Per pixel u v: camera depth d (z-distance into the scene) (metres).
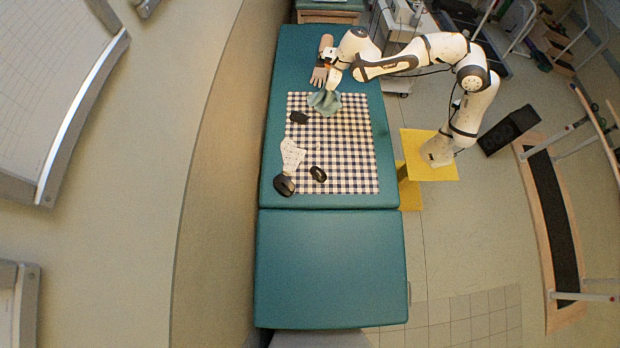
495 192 1.712
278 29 1.655
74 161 0.181
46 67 0.129
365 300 0.817
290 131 1.103
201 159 0.514
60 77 0.147
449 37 0.563
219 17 0.540
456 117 0.859
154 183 0.335
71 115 0.162
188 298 0.418
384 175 1.019
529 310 1.302
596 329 1.110
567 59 2.452
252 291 0.972
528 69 2.443
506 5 1.945
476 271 1.465
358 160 1.046
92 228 0.204
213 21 0.507
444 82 2.195
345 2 1.607
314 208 0.981
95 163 0.212
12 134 0.105
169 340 0.325
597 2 1.589
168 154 0.376
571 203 1.653
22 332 0.088
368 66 0.715
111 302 0.216
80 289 0.173
